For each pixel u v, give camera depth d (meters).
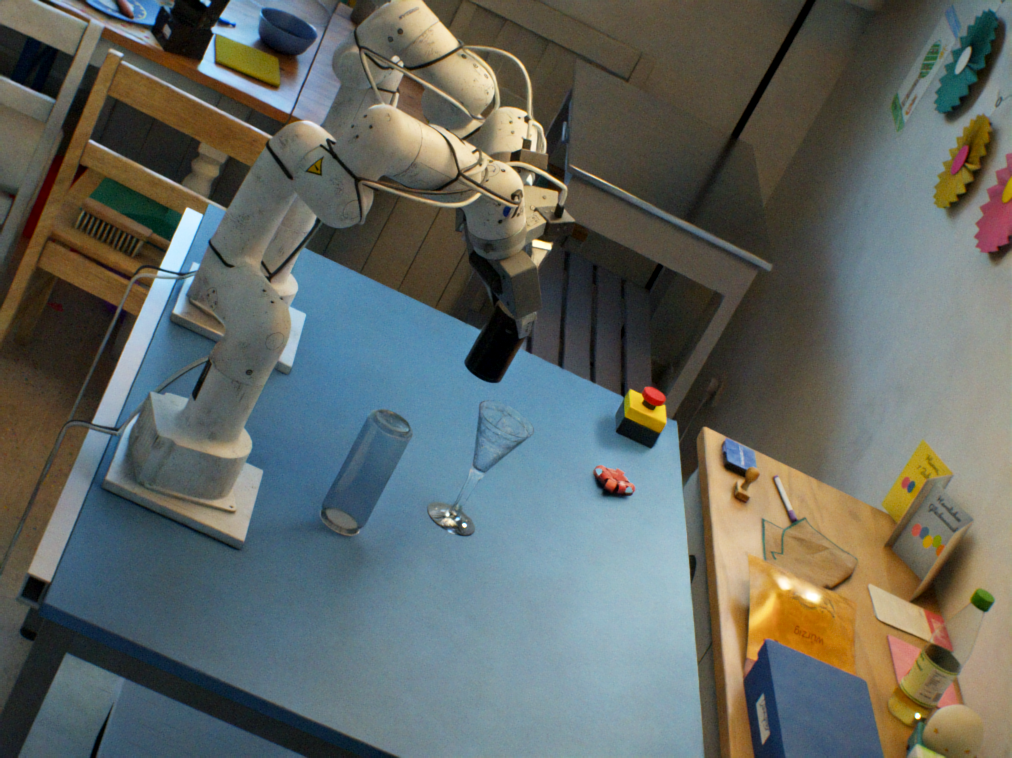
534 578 3.165
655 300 5.746
